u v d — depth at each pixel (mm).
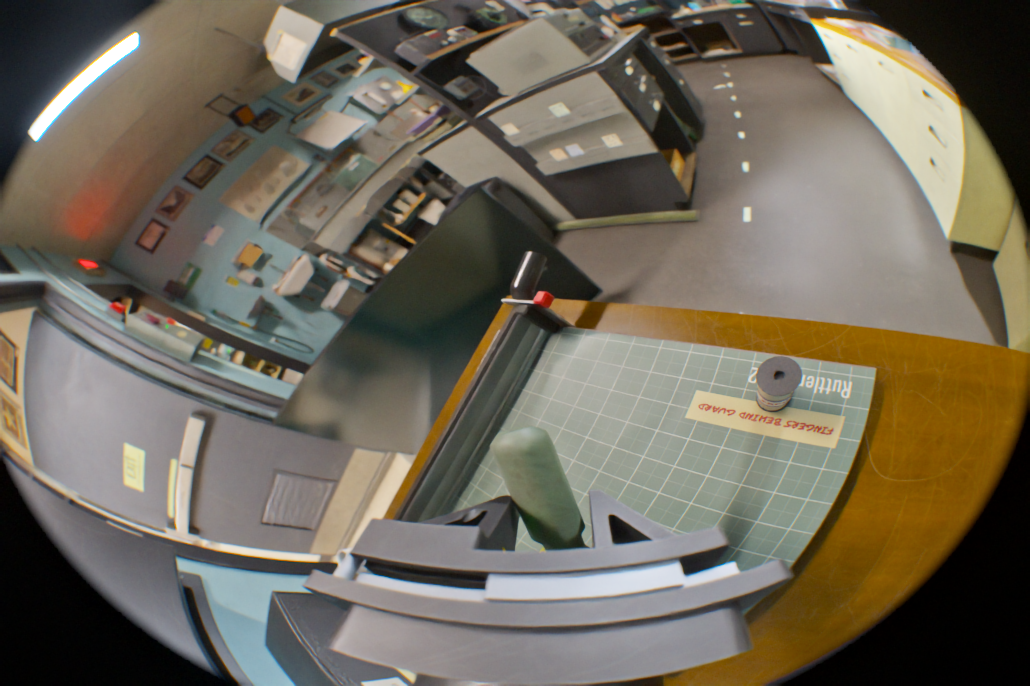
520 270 317
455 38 771
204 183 1795
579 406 258
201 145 1628
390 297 904
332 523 1295
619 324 313
